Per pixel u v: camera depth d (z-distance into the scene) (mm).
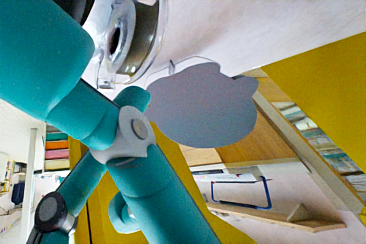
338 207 814
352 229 777
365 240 743
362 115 548
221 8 127
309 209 917
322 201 867
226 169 968
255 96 1179
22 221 1534
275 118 1073
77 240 402
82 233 408
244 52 179
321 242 879
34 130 2082
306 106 700
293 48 180
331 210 838
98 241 402
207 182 1618
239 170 966
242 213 1121
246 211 1161
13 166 4539
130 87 85
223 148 953
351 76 552
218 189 1497
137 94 80
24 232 1488
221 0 121
